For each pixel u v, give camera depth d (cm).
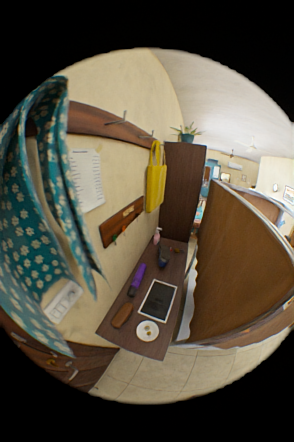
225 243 41.8
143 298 58.1
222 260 41.7
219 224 56.6
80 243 16.7
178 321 111.4
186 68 27.5
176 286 65.0
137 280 63.5
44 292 13.8
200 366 51.9
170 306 53.1
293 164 85.7
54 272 16.7
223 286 33.8
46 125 9.1
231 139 226.8
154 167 60.7
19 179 8.7
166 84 52.7
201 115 142.9
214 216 71.5
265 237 17.5
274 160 173.3
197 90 67.2
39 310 8.3
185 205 105.3
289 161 99.7
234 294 24.2
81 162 22.9
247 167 431.4
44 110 6.5
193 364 57.1
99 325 41.9
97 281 39.2
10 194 8.6
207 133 244.8
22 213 11.0
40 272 14.2
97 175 29.5
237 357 41.9
